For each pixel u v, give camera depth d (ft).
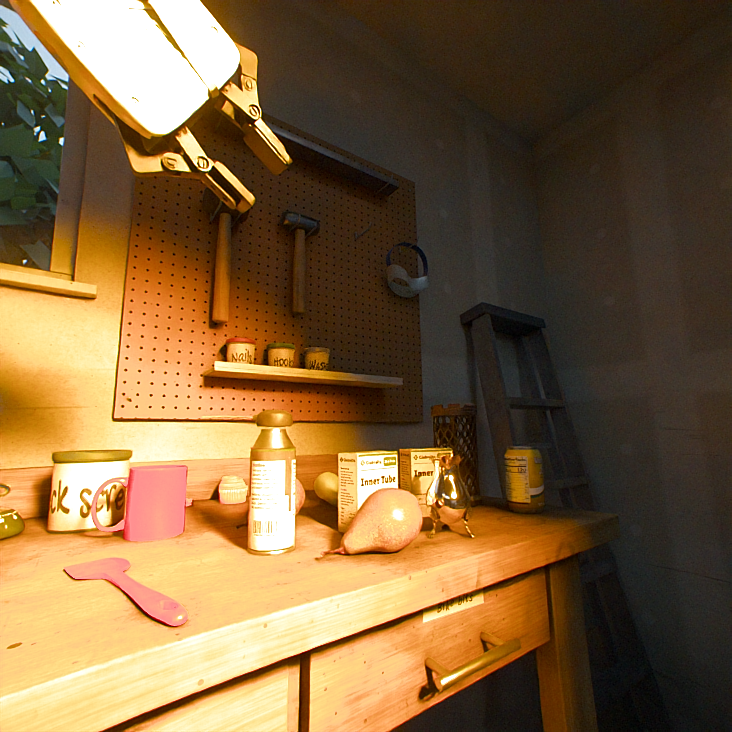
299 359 3.525
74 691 0.812
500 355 5.342
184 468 1.958
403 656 1.469
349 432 3.805
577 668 2.060
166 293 2.961
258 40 3.830
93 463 2.031
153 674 0.887
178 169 0.990
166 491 1.857
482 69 5.310
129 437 2.760
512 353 5.507
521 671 4.722
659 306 4.971
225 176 1.027
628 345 5.220
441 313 4.782
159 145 1.036
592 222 5.742
